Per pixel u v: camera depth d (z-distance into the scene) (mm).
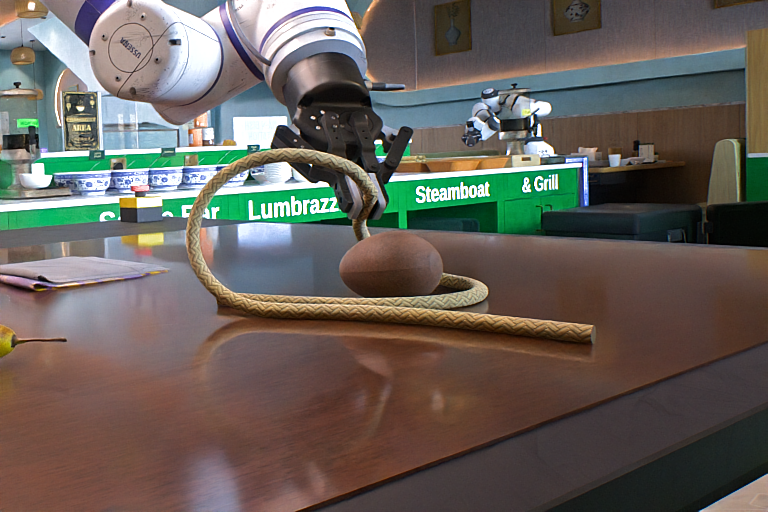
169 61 695
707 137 5858
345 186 646
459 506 259
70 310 641
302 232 1204
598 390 367
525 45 7042
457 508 258
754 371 391
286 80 756
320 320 554
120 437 336
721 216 3727
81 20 772
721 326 479
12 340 475
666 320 502
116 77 721
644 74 6158
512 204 4184
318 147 686
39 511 267
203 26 767
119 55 720
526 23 7021
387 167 660
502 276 703
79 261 906
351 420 343
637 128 6272
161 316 597
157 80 703
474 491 270
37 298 709
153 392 400
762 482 173
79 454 318
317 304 558
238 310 606
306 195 3431
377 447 310
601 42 6480
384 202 630
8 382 432
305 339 499
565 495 264
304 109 704
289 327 536
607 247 861
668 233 3618
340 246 995
